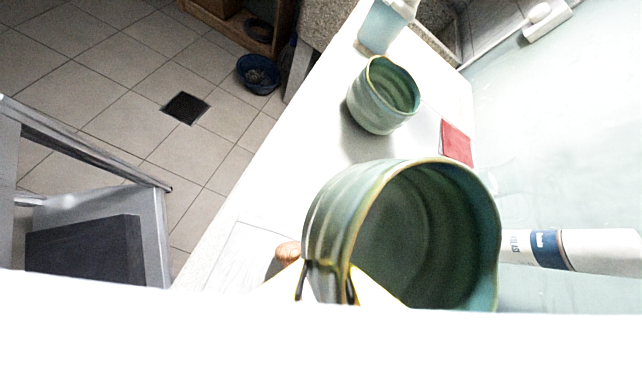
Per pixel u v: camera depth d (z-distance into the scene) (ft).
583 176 0.876
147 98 3.135
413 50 1.600
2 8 2.609
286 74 4.576
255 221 0.641
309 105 0.910
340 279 0.205
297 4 3.779
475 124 1.665
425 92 1.445
